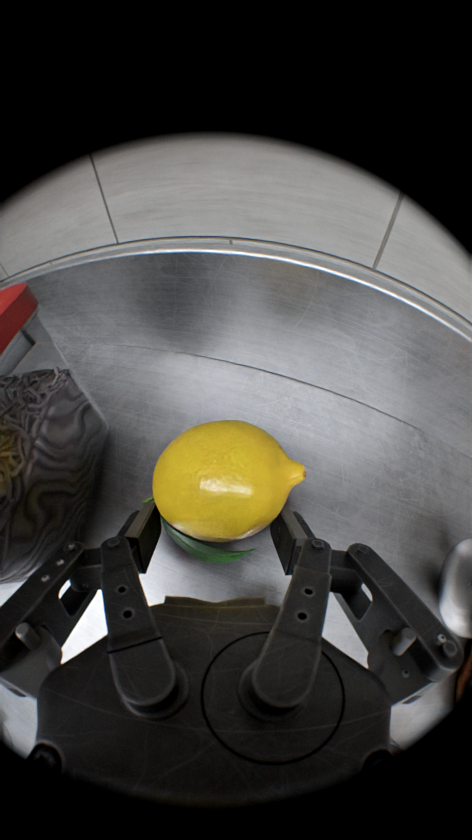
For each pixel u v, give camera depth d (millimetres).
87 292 149
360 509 138
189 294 135
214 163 57
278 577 129
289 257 90
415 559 121
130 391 186
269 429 164
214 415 171
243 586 129
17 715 88
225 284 120
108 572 61
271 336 148
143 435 169
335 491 144
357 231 71
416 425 153
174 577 133
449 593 86
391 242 66
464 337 70
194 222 99
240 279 113
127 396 185
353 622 64
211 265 109
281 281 105
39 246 122
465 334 69
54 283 141
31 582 57
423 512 131
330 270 86
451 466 141
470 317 70
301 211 74
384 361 121
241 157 51
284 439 160
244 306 132
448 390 107
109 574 60
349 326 113
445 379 102
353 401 169
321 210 69
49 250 127
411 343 98
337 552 81
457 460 142
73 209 89
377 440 155
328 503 142
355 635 109
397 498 138
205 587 130
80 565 74
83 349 218
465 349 75
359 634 59
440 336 81
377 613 53
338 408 167
